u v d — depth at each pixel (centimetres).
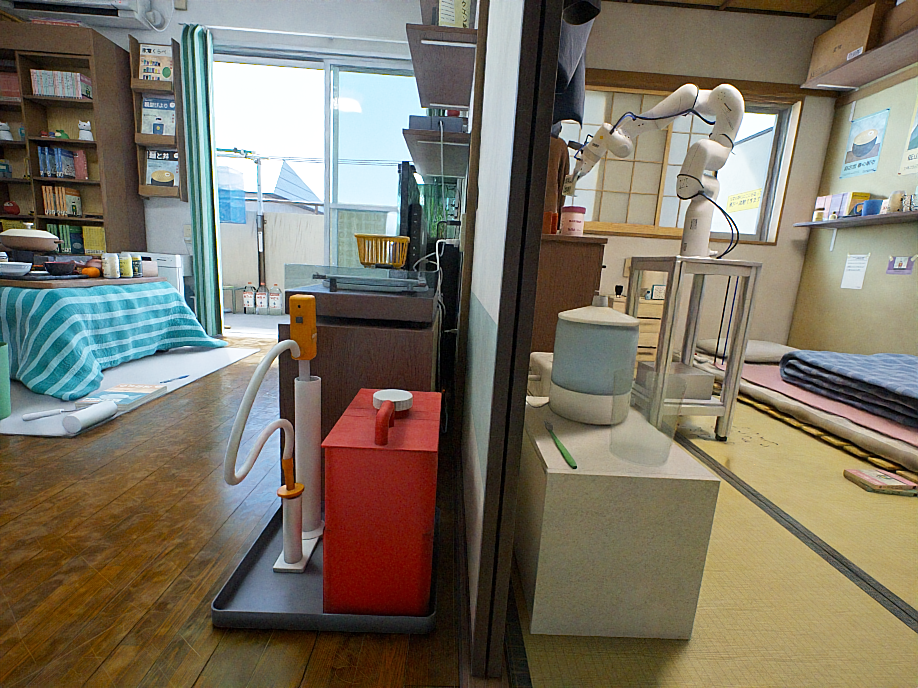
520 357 58.1
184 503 109.2
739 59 293.7
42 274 201.2
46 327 175.5
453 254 229.1
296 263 449.1
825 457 164.0
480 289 97.2
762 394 217.9
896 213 231.0
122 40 283.3
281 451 108.4
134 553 90.6
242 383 209.5
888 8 243.6
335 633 74.5
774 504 126.9
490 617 69.5
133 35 282.9
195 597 80.2
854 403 190.7
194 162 284.4
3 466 121.2
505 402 59.3
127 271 224.7
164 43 284.2
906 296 247.3
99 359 202.4
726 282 322.4
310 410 92.1
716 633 79.5
